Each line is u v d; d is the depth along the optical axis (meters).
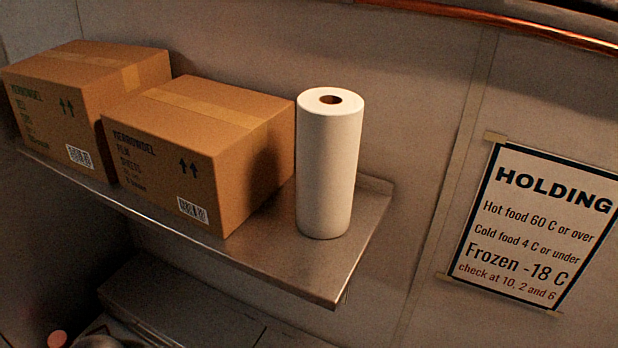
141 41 0.997
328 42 0.756
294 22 0.766
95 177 0.879
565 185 0.671
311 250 0.722
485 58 0.630
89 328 1.449
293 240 0.743
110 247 1.568
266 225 0.775
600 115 0.580
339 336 1.307
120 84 0.814
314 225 0.727
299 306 1.318
